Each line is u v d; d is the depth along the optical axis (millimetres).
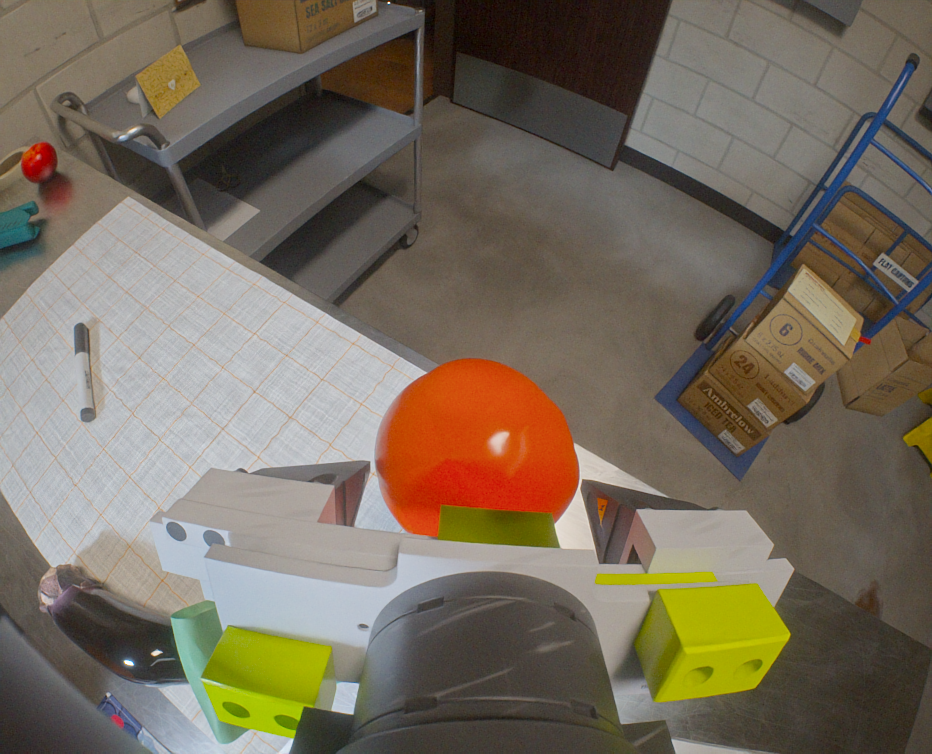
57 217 583
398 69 2509
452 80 2185
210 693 92
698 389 1394
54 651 310
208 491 128
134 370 460
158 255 543
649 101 1824
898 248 1476
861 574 1218
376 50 2652
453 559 98
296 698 92
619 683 112
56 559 353
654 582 119
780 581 125
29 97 667
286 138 1293
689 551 122
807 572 1231
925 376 1245
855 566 1234
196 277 526
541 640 81
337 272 1499
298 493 134
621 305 1696
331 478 163
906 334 1356
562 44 1724
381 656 86
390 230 1602
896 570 1216
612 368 1561
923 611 1126
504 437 176
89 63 752
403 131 1323
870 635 353
